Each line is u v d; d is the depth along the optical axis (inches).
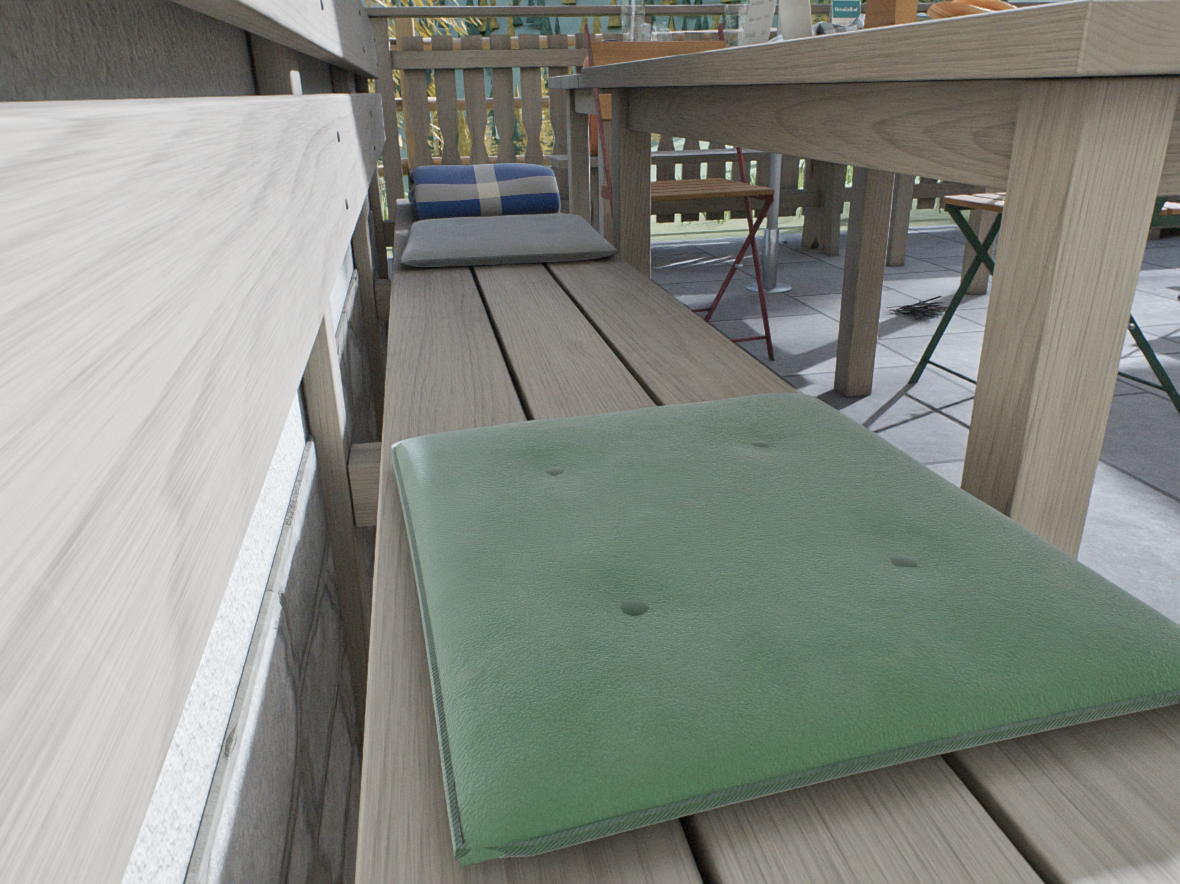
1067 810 12.65
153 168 7.04
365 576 31.78
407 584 18.82
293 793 19.46
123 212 6.21
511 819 11.52
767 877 11.68
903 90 31.18
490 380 31.93
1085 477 26.23
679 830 12.50
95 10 12.15
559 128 155.41
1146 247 151.94
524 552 17.26
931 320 109.17
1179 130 23.52
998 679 13.66
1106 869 11.70
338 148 26.00
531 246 52.49
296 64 25.62
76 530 4.91
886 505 18.80
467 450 22.28
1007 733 13.18
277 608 19.60
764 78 35.97
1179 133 23.55
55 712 4.45
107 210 5.89
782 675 13.61
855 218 78.23
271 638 18.65
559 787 11.85
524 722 12.81
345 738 28.83
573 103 122.81
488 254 51.98
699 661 13.89
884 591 15.65
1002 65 21.71
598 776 11.99
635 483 20.10
